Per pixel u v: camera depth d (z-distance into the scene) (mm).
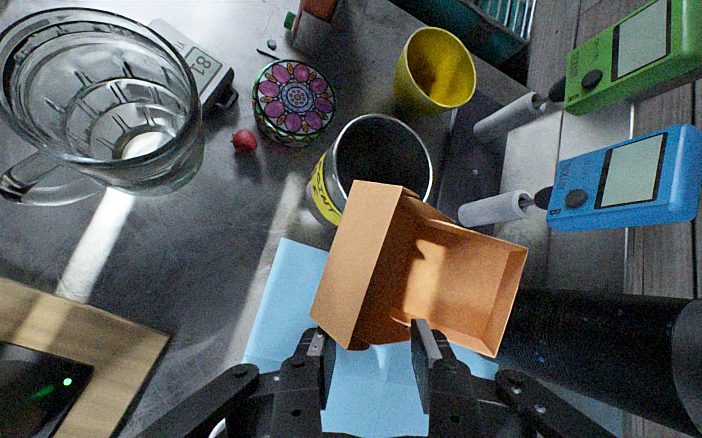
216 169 317
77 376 244
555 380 301
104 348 255
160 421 81
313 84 327
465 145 430
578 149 487
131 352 261
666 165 213
